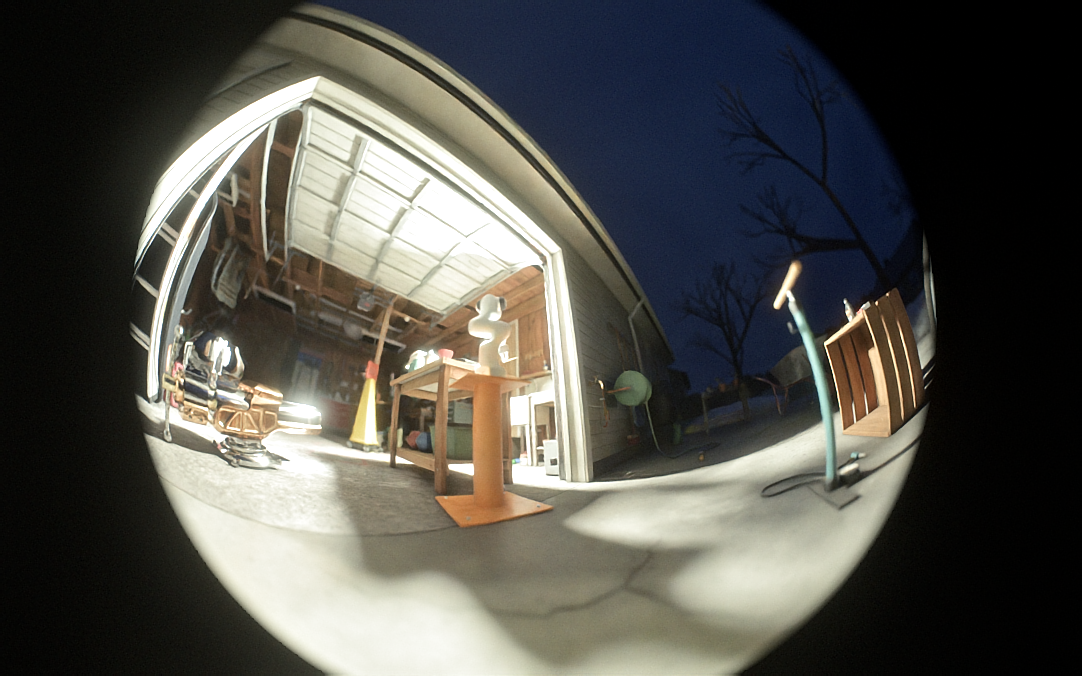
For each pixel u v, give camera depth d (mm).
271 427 588
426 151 1218
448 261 2576
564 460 1539
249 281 2389
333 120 729
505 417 1658
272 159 1194
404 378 1703
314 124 702
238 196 915
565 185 2001
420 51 665
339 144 984
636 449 2369
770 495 316
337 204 1546
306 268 3681
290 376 4065
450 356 1499
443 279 2870
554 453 1743
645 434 2898
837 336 357
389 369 7103
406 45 566
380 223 1910
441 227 2072
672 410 2786
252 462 351
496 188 1626
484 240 2272
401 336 4991
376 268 2475
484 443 974
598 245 2685
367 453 2067
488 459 941
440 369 1412
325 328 4694
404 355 6568
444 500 887
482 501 845
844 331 305
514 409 2730
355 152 1108
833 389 663
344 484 762
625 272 3265
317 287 2927
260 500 207
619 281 3358
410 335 5288
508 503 919
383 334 3411
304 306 4338
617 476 1338
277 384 3716
